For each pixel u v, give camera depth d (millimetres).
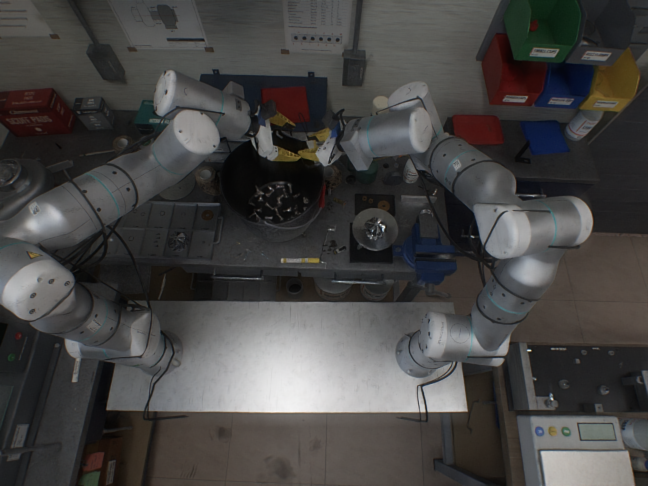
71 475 1087
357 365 1268
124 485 1582
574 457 941
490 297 786
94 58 1251
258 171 1311
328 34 1198
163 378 1241
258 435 1851
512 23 1033
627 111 1368
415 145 785
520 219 609
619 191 1877
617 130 1465
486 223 664
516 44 1009
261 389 1232
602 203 1993
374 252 1266
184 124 721
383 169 1425
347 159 1441
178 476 1771
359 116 1544
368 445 1840
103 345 798
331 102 1477
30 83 1414
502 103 1171
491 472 1624
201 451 1817
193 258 1250
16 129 1426
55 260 596
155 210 1335
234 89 838
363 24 1163
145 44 1247
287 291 1872
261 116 861
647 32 1111
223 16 1150
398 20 1146
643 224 2200
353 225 1185
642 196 1911
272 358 1273
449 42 1210
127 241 1284
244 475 1779
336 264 1266
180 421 1870
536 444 967
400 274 1288
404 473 1792
